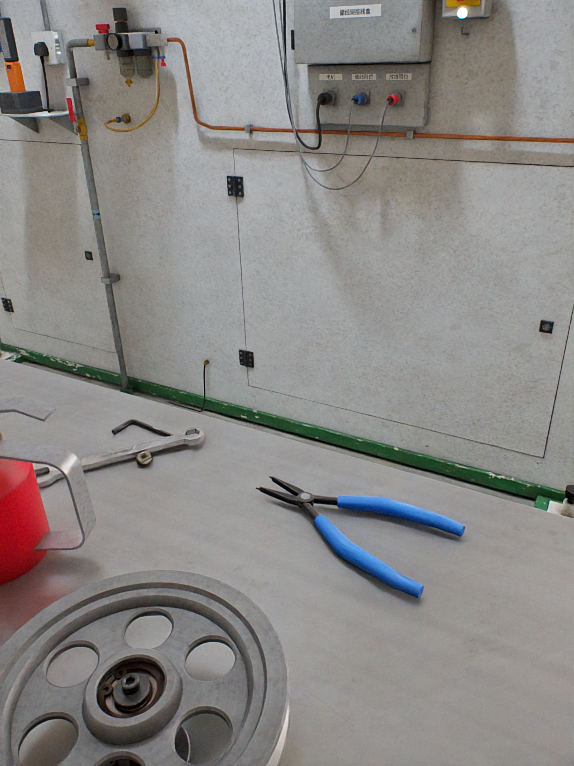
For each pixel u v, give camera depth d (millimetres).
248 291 1939
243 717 292
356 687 362
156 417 631
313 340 1899
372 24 1358
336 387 1933
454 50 1385
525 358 1604
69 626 336
